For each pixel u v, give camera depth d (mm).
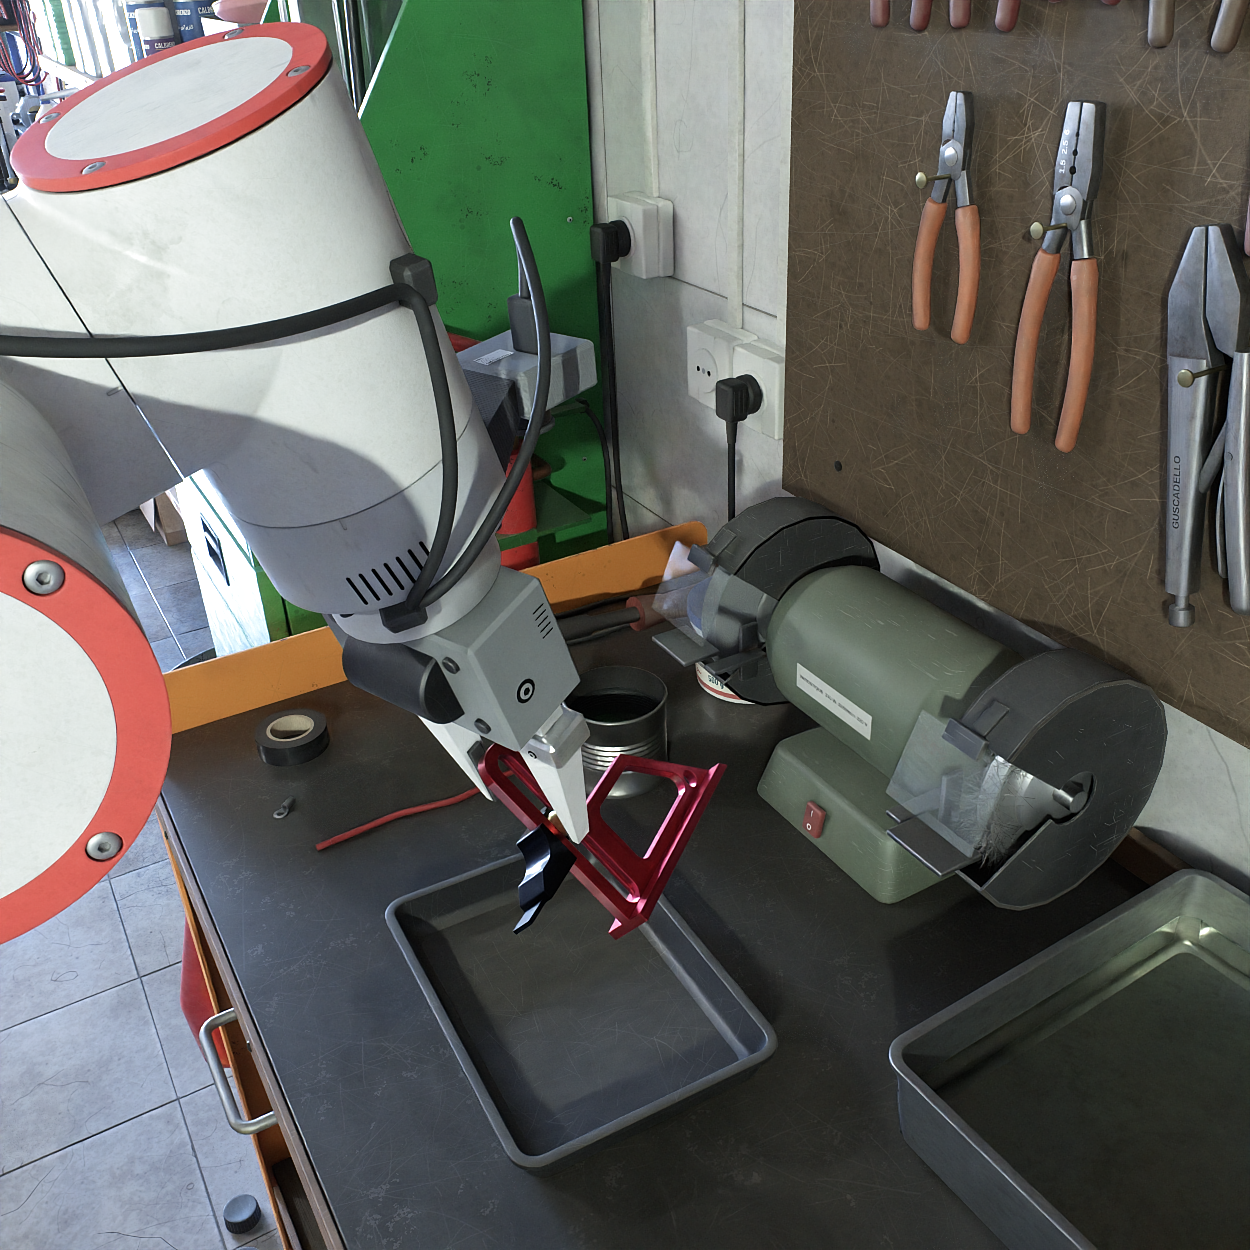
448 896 879
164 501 3382
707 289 1219
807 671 902
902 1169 700
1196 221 695
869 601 895
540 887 453
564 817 458
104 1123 1777
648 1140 723
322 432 313
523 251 374
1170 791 879
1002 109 792
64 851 204
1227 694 768
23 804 197
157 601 3166
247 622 1479
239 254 279
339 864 946
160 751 205
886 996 811
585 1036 786
